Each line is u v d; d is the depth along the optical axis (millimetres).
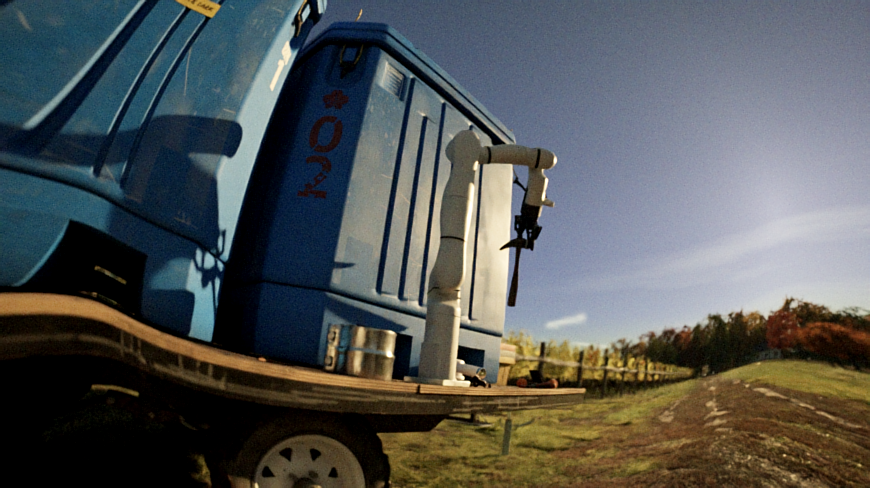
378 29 1386
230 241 946
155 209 685
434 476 2002
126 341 394
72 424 1117
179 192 740
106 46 558
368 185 1258
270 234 1121
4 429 382
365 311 1190
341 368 831
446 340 1046
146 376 629
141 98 630
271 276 1081
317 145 1221
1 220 448
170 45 680
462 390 971
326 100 1277
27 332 312
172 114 721
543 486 1765
